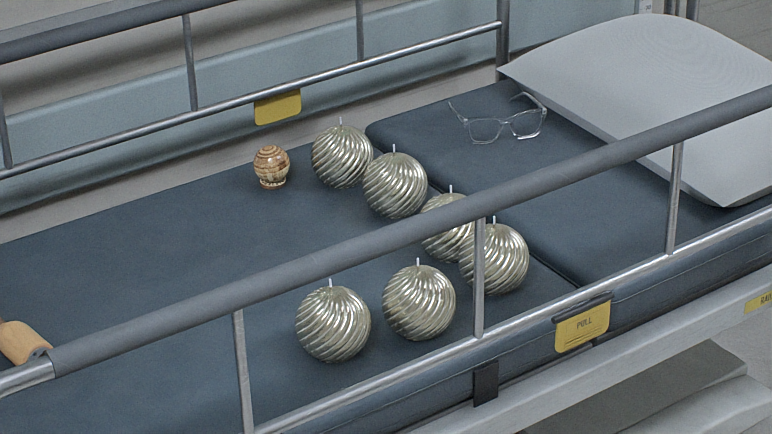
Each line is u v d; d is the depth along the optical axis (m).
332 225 2.078
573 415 2.323
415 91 2.621
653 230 2.050
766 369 2.954
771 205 1.950
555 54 2.391
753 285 2.080
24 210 2.243
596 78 2.292
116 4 2.180
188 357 1.800
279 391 1.737
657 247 2.010
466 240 1.899
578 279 1.969
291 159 2.256
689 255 1.999
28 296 1.926
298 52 2.398
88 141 2.155
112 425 1.681
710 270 2.032
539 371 1.910
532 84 2.397
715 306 2.034
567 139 2.301
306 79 2.334
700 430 2.276
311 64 2.425
